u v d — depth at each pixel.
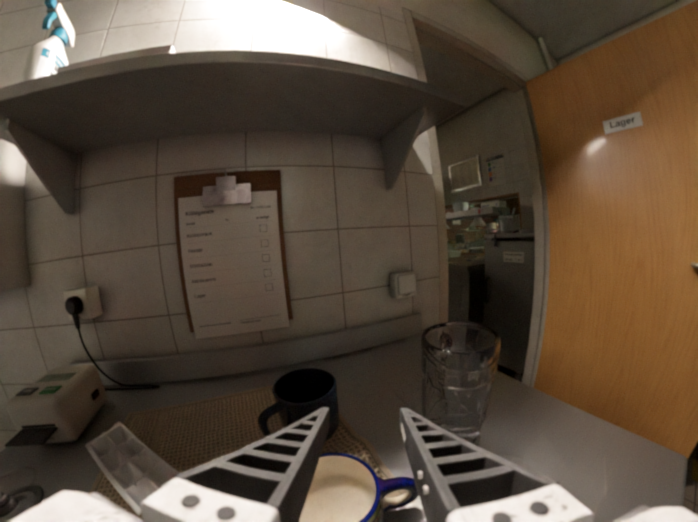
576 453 0.160
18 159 0.207
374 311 0.578
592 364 0.714
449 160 2.474
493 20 0.744
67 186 0.273
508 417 0.258
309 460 0.066
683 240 0.372
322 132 0.489
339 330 0.540
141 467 0.167
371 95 0.351
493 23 0.743
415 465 0.067
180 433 0.252
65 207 0.273
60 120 0.185
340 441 0.264
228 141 0.421
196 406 0.322
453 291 1.866
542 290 1.009
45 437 0.131
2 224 0.189
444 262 0.652
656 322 0.467
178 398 0.340
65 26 0.154
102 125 0.248
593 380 0.699
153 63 0.184
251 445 0.065
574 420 0.207
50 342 0.282
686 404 0.317
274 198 0.459
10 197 0.202
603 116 0.553
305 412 0.239
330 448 0.250
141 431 0.236
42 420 0.143
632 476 0.100
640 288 0.532
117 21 0.258
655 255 0.472
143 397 0.322
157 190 0.375
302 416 0.240
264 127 0.428
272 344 0.476
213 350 0.438
